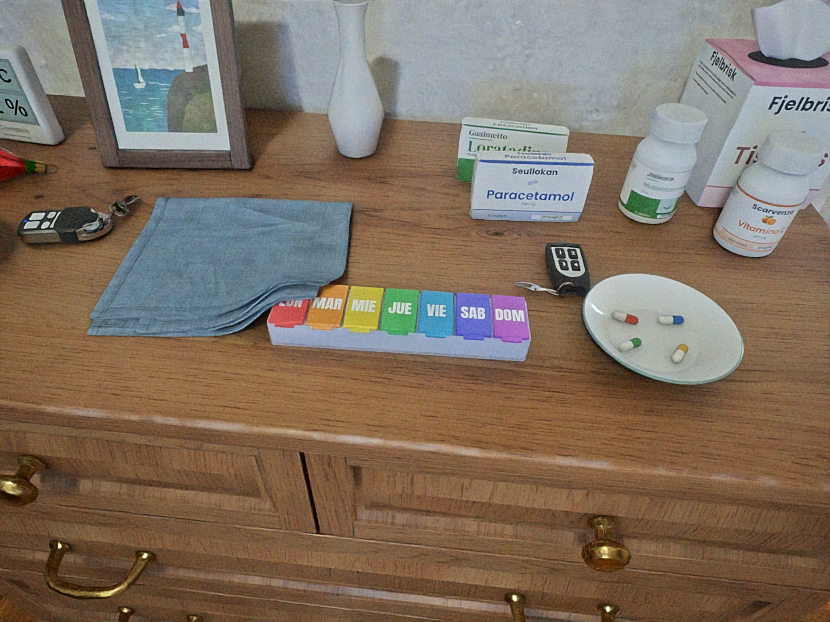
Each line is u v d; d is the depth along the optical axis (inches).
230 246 18.18
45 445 16.31
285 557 20.51
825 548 16.27
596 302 15.83
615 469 12.89
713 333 15.25
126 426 13.68
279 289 15.23
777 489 12.77
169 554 21.25
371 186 21.55
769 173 17.19
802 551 16.21
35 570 24.13
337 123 21.85
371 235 19.17
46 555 23.22
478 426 13.50
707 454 13.11
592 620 22.06
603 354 15.38
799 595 18.05
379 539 18.25
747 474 12.76
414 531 17.56
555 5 22.97
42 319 15.71
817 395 14.54
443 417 13.66
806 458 13.12
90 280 17.00
